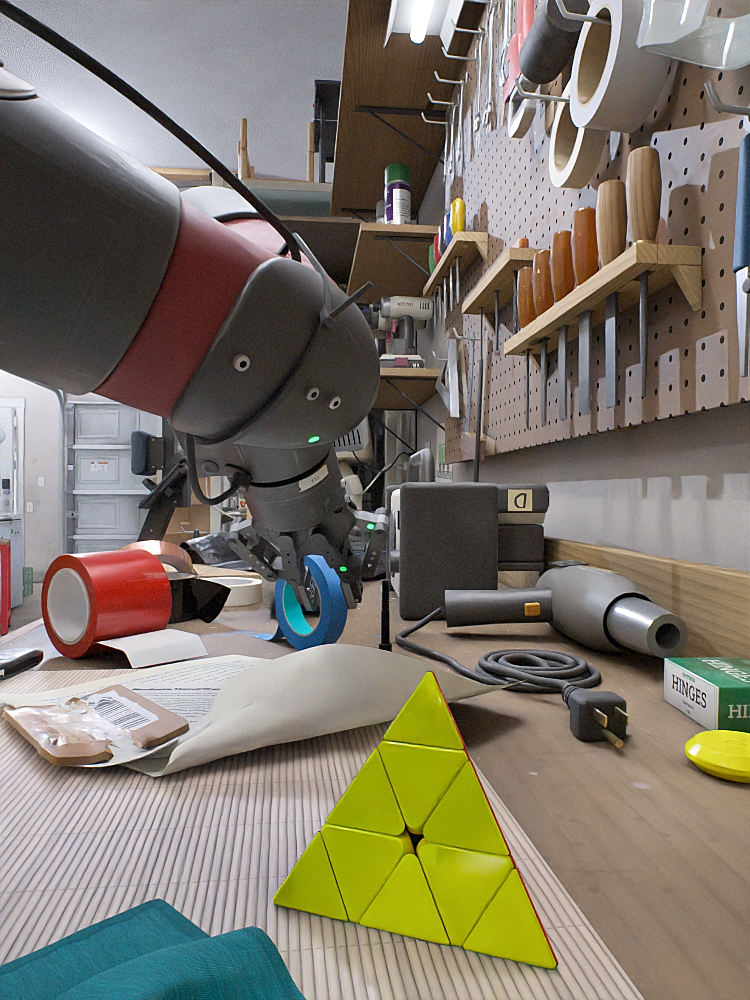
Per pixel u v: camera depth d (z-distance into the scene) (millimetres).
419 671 389
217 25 2970
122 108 3621
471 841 215
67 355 232
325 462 489
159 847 267
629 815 306
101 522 8233
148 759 355
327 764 352
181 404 265
